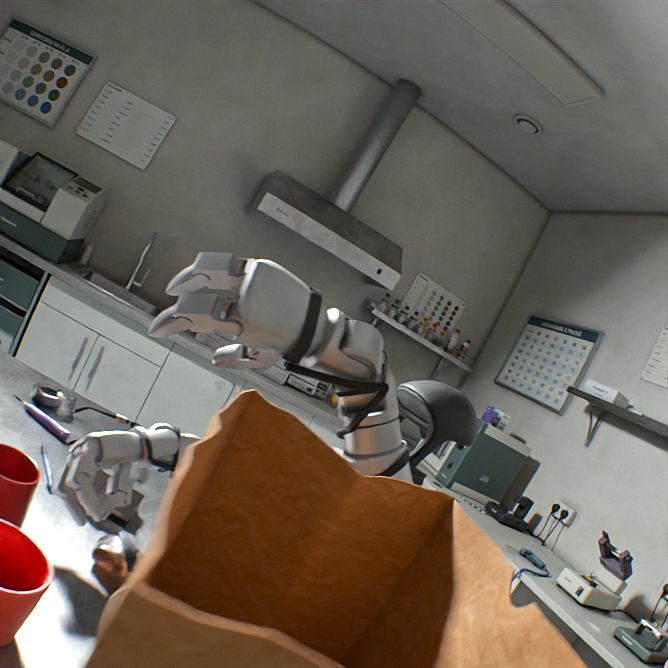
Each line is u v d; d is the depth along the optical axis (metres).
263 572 0.337
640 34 1.488
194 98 2.871
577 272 3.106
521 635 0.200
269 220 3.137
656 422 1.901
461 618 0.262
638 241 2.709
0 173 2.164
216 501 0.342
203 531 0.344
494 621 0.227
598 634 1.319
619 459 2.216
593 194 2.970
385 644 0.314
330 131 3.127
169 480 0.999
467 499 2.435
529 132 2.709
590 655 1.747
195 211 3.010
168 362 2.555
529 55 2.007
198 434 2.661
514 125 2.785
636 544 1.899
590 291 2.926
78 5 2.534
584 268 3.060
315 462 0.335
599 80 1.920
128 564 0.593
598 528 2.127
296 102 3.036
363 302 3.389
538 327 3.206
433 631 0.274
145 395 2.552
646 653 1.207
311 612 0.344
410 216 3.365
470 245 3.516
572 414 2.634
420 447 0.757
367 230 2.972
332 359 0.496
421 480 0.804
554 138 2.649
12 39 2.450
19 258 2.669
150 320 2.456
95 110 2.711
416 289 3.464
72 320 2.386
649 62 1.597
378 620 0.347
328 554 0.332
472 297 3.590
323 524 0.325
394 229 3.353
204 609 0.342
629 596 1.788
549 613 1.752
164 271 3.027
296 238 3.201
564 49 1.870
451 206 3.428
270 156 3.063
